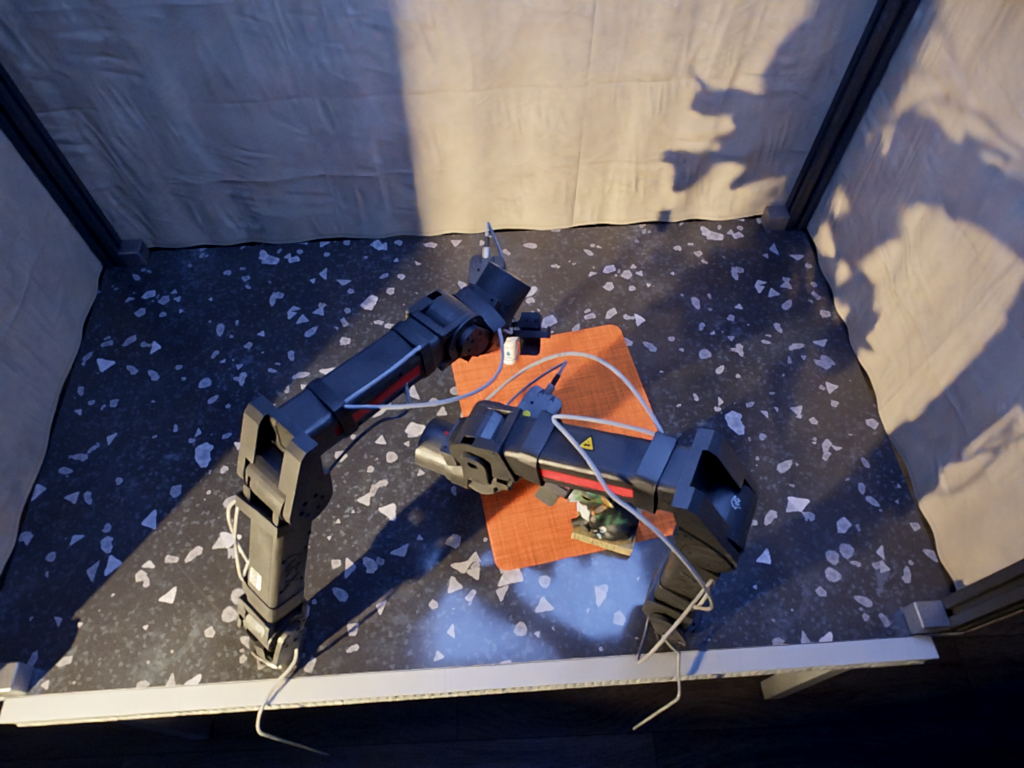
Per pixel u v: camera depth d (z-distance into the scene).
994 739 1.559
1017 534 0.864
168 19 0.980
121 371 1.204
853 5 1.025
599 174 1.271
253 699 0.925
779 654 0.947
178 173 1.209
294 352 1.221
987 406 0.904
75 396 1.178
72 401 1.173
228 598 0.994
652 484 0.613
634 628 0.965
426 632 0.965
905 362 1.073
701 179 1.297
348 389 0.691
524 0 0.989
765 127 1.196
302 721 1.595
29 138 1.077
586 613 0.976
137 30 0.988
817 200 1.296
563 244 1.351
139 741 1.577
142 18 0.975
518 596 0.990
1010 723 1.576
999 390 0.882
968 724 1.576
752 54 1.084
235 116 1.114
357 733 1.581
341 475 1.094
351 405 0.667
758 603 0.981
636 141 1.208
